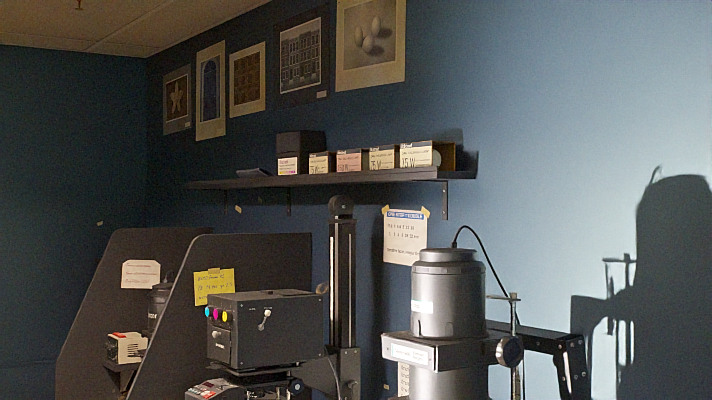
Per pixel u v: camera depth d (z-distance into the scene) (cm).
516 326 160.0
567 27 181.4
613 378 170.5
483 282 147.9
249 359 211.9
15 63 385.6
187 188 337.6
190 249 253.6
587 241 176.5
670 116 159.3
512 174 195.7
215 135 343.3
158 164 402.8
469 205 208.7
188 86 369.4
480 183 205.3
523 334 154.1
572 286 180.0
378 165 226.0
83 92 401.9
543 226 187.3
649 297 163.2
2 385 381.7
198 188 327.7
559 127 183.3
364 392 248.9
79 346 317.1
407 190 230.9
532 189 190.2
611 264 171.1
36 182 390.2
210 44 349.0
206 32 352.7
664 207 160.3
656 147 161.9
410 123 229.8
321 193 270.8
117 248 325.0
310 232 275.7
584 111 177.3
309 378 228.8
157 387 247.8
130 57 414.1
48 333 392.6
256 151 311.6
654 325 162.2
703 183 153.2
